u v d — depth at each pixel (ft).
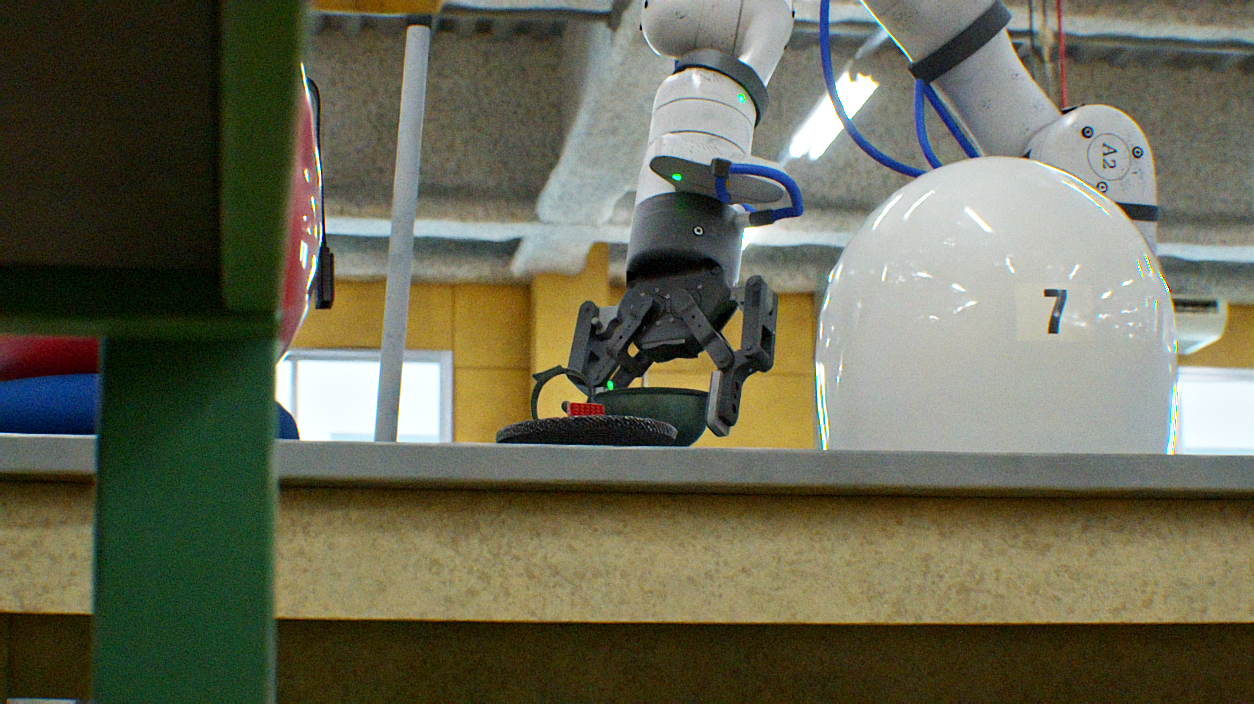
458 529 5.013
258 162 1.862
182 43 1.678
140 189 2.041
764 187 5.886
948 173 5.757
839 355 5.735
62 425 4.991
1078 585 5.157
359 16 46.395
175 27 1.645
